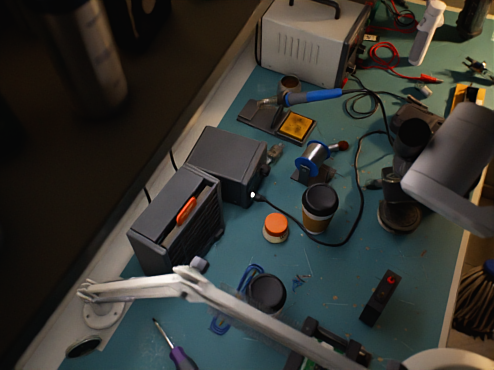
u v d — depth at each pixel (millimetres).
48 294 348
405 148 576
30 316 340
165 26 514
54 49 372
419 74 1165
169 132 432
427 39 1117
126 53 491
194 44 498
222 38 502
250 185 903
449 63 1183
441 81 1141
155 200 774
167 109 447
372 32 1255
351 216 947
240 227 937
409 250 905
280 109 1012
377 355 801
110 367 797
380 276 876
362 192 979
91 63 385
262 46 1129
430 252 902
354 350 770
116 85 419
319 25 1046
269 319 500
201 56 487
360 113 1095
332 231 929
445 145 551
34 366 804
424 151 572
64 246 369
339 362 487
